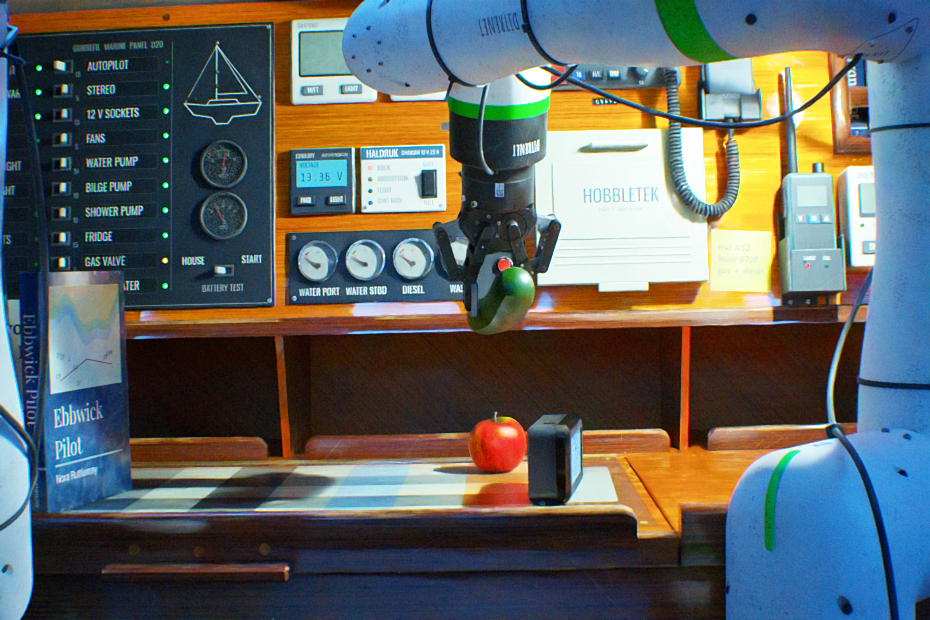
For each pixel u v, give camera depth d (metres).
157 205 1.696
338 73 1.694
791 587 0.916
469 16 1.138
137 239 1.693
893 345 1.062
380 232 1.684
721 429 1.733
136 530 1.221
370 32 1.219
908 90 1.049
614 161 1.657
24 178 1.705
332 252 1.683
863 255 1.611
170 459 1.754
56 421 1.361
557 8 1.065
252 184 1.695
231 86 1.706
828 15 0.918
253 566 1.197
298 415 1.853
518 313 1.408
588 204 1.651
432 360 1.981
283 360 1.744
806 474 0.921
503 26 1.118
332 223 1.690
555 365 1.975
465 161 1.371
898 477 0.953
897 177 1.064
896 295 1.065
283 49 1.712
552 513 1.210
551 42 1.092
